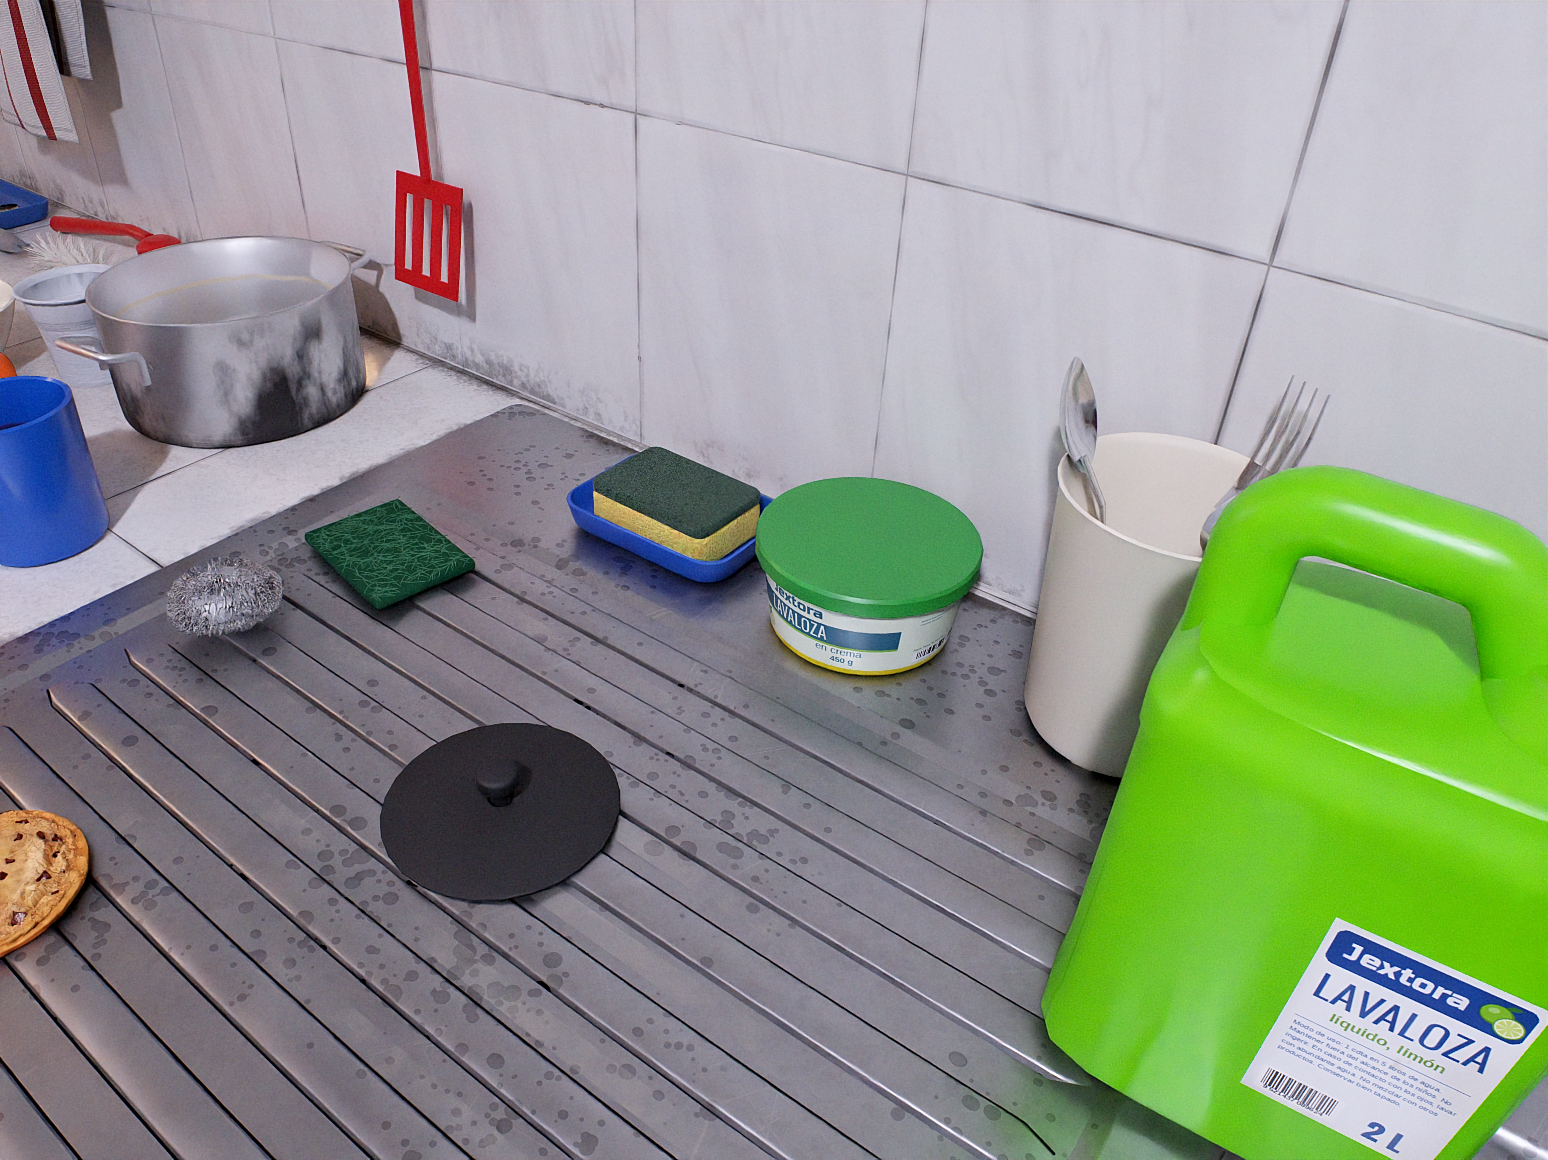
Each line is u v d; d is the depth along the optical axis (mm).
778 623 621
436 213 806
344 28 810
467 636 623
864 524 624
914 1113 405
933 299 621
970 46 542
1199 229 517
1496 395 472
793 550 598
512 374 878
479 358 894
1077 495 550
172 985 429
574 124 720
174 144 1029
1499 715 288
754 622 644
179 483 744
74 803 500
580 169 735
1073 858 508
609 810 514
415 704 575
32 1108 381
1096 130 525
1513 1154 400
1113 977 380
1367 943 311
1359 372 503
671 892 484
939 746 566
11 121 1036
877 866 499
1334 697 301
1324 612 335
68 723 547
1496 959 291
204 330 729
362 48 808
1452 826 281
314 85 862
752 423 748
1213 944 344
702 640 631
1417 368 487
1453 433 490
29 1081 391
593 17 670
